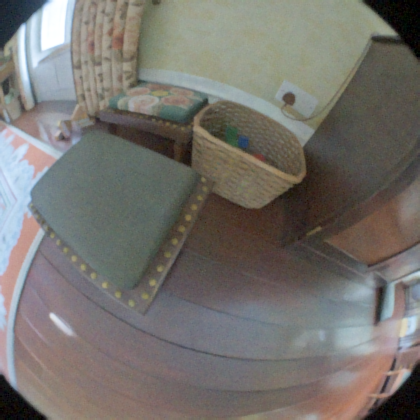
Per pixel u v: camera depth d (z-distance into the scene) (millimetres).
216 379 221
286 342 296
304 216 380
